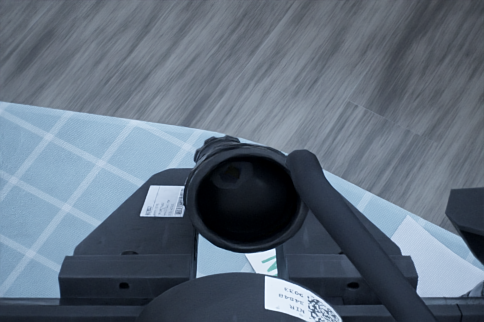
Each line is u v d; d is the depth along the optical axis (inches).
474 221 10.17
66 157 29.59
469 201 10.42
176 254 9.96
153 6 69.67
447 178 66.43
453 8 71.86
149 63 67.85
